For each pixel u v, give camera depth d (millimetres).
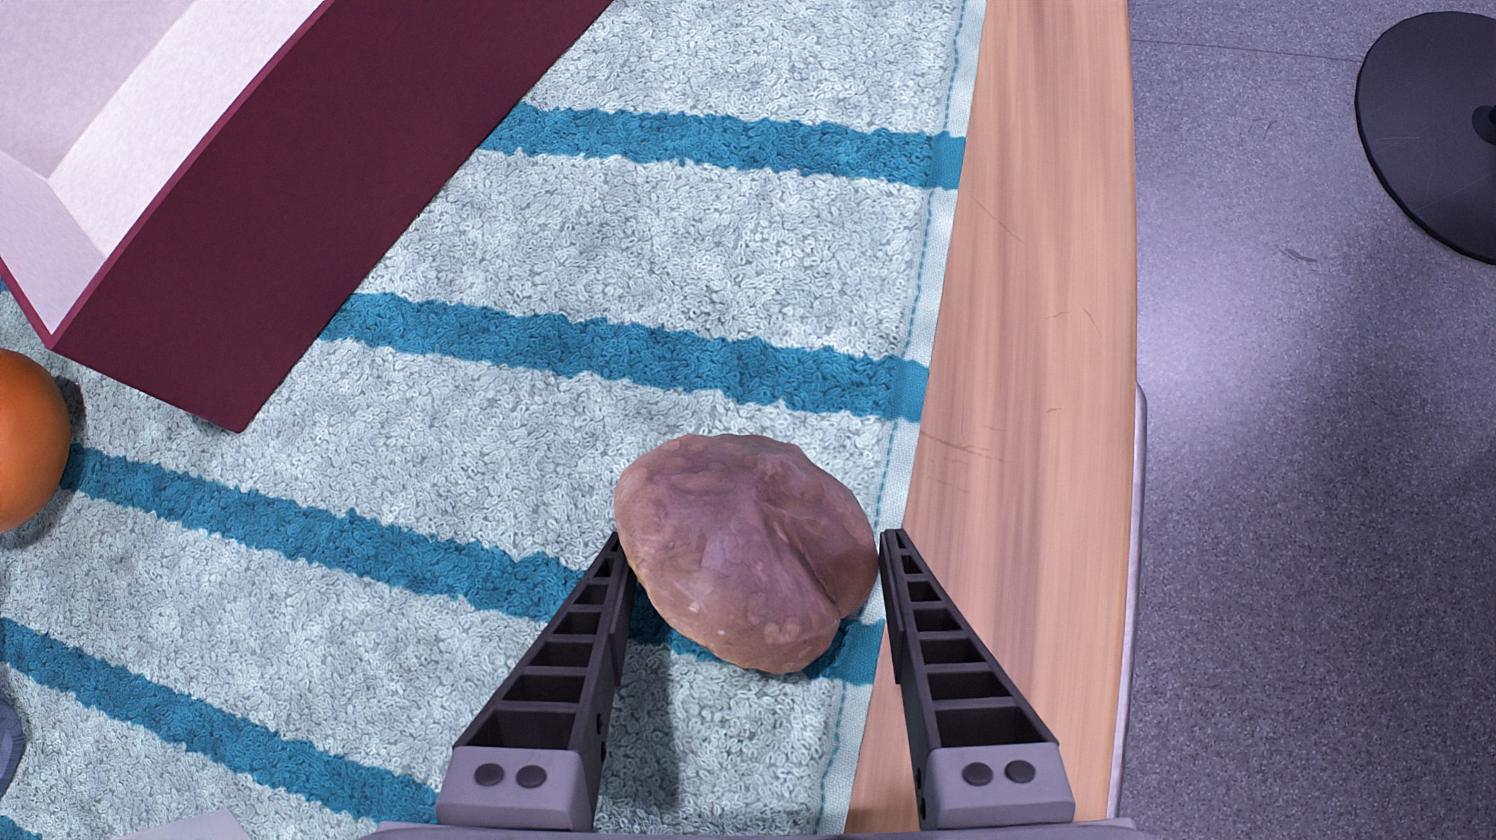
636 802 221
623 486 202
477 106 267
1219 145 1175
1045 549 223
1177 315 1129
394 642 243
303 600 251
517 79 273
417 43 236
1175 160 1181
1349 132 1145
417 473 255
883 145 254
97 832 245
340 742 239
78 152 314
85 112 311
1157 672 1027
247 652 251
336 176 242
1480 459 1006
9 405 249
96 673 259
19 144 296
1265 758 975
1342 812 939
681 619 186
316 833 233
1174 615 1040
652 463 204
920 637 174
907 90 257
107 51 305
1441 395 1036
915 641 173
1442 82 1117
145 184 301
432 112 255
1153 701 1019
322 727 241
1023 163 250
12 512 255
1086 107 251
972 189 251
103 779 249
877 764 218
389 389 263
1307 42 1189
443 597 244
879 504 229
